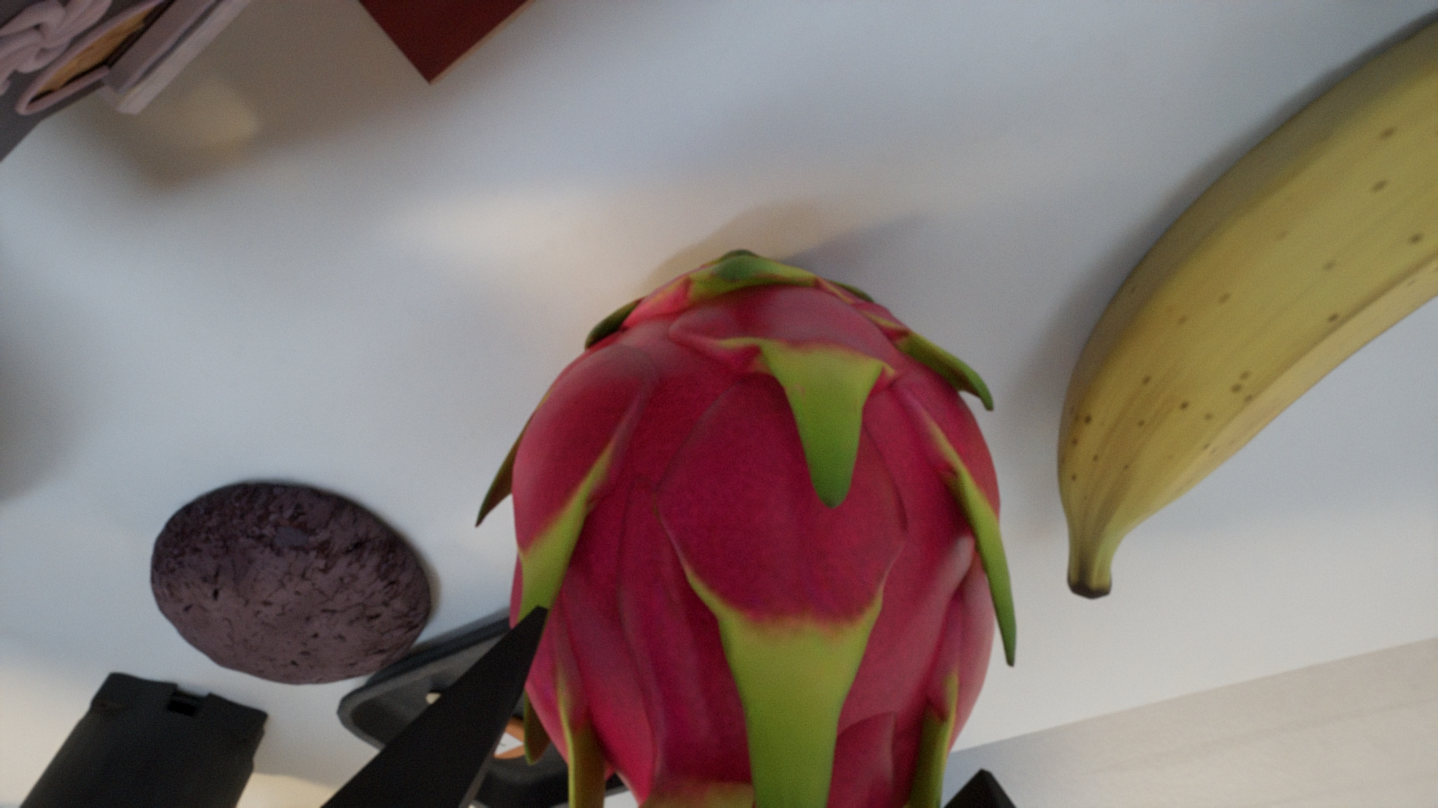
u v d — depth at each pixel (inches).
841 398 4.14
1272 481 8.55
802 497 4.16
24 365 8.11
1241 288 5.77
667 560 4.20
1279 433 8.14
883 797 4.14
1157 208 6.68
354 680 11.54
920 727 4.69
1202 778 11.14
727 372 4.83
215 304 7.57
